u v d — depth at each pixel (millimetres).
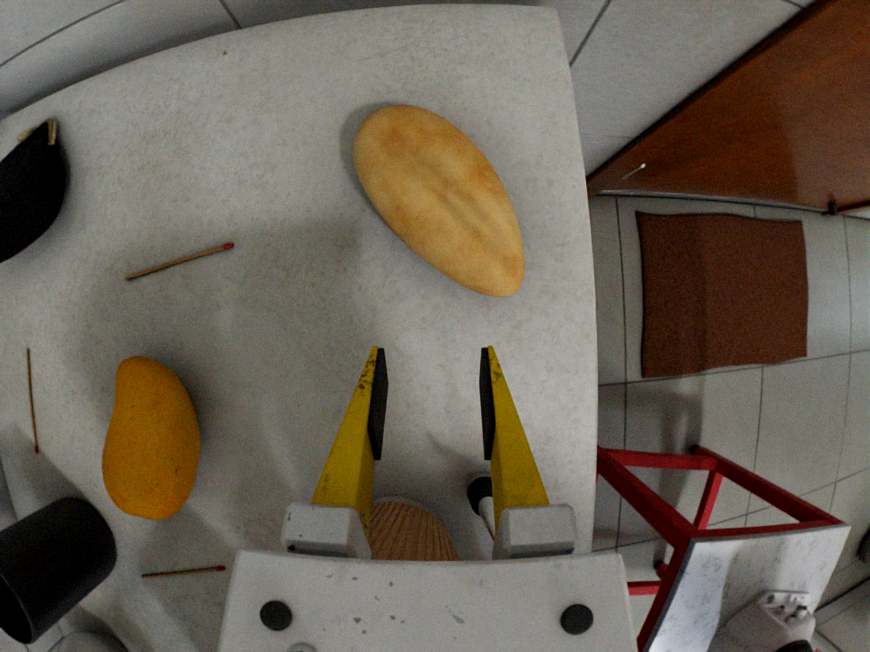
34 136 250
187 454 253
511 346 291
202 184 282
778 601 487
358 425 124
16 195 232
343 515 99
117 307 285
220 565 296
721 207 1037
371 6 303
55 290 283
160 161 280
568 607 71
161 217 282
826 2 196
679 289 1039
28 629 182
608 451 924
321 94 280
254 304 286
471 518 296
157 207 282
